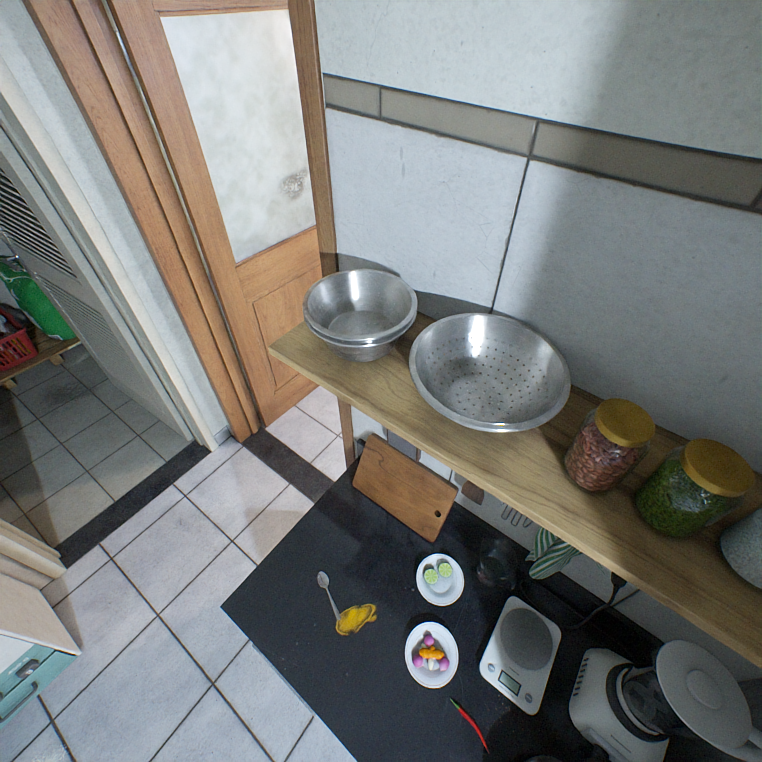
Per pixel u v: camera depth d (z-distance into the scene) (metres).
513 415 0.627
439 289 0.762
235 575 1.929
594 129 0.471
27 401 2.623
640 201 0.483
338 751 1.526
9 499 2.175
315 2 0.586
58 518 2.106
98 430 2.479
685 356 0.556
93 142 1.290
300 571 1.159
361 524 1.257
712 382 0.555
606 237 0.529
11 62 1.098
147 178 1.376
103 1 1.184
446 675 0.989
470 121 0.549
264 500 2.191
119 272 1.516
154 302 1.688
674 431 0.633
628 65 0.422
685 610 0.465
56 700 1.627
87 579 1.913
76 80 1.137
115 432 2.471
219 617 1.810
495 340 0.750
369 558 1.188
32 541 1.827
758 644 0.445
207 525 2.091
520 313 0.682
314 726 1.570
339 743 1.540
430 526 1.202
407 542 1.222
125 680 1.662
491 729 0.937
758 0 0.356
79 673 1.679
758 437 0.562
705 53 0.388
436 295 0.775
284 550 1.198
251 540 2.043
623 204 0.496
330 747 1.533
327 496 1.318
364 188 0.729
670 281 0.513
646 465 0.591
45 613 1.711
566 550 0.893
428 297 0.791
